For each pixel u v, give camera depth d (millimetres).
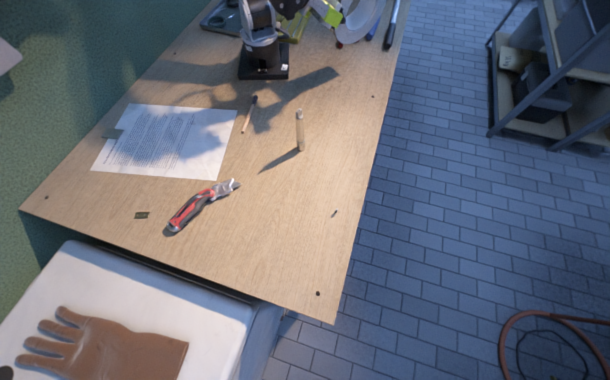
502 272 1238
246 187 465
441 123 1689
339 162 488
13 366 389
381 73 608
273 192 459
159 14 618
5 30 376
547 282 1217
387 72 609
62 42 447
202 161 493
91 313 422
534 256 1272
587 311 1155
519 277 1226
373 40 669
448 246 1300
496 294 1191
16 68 399
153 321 416
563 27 1236
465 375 1047
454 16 2288
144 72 624
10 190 436
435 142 1615
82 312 423
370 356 1081
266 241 417
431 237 1324
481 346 1095
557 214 1376
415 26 2213
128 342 388
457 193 1442
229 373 390
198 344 400
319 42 668
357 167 483
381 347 1096
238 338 405
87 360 380
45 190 466
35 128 445
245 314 420
